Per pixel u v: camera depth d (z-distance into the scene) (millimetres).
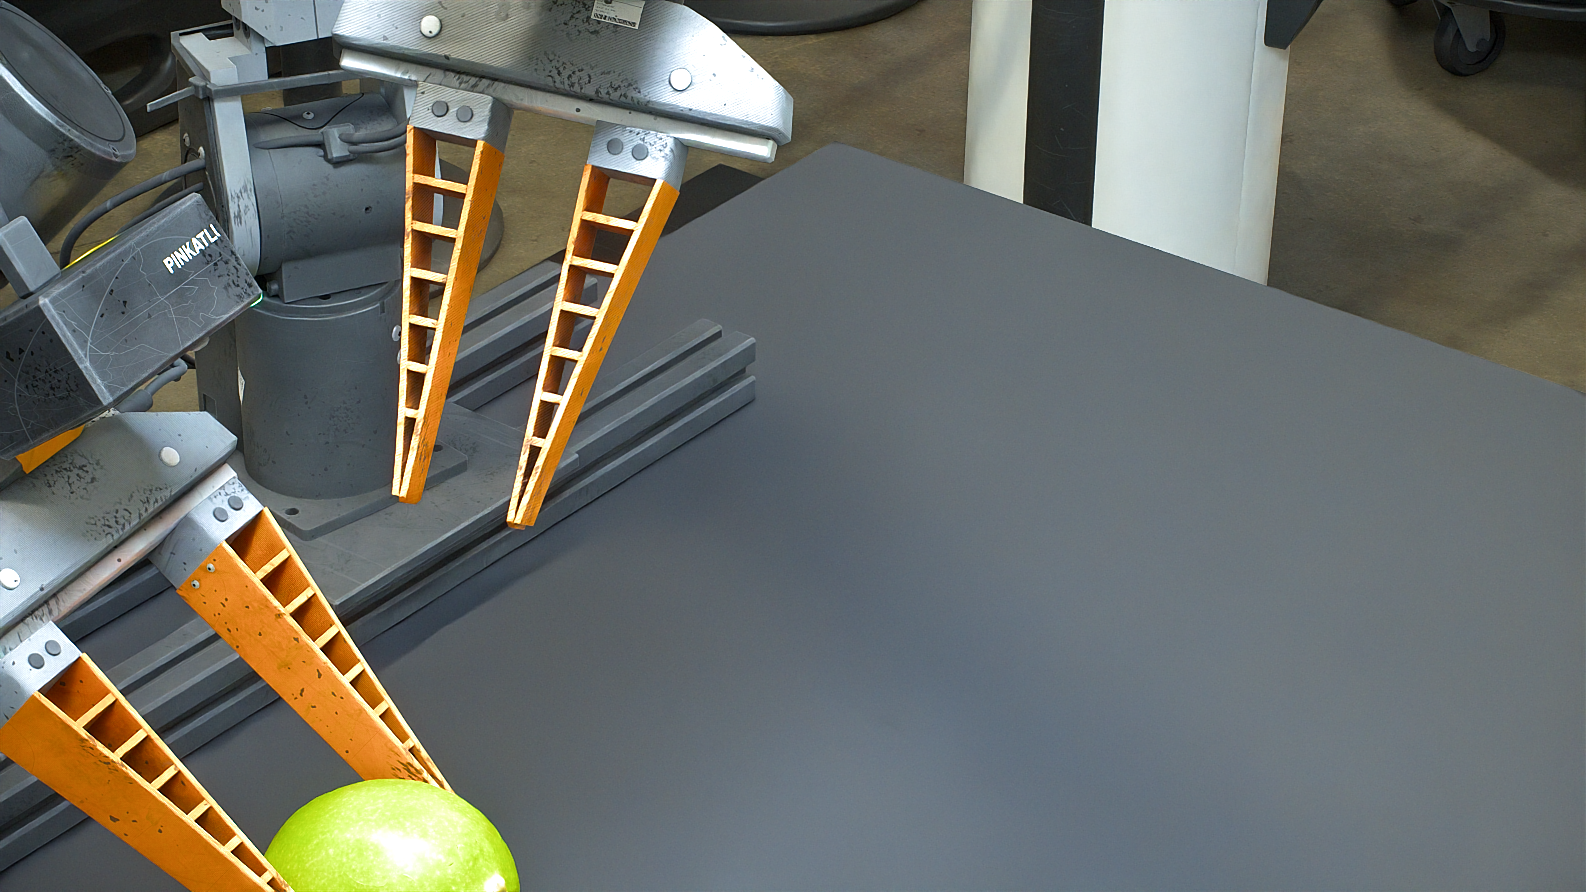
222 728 1334
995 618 1408
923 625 1403
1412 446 1524
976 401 1554
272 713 1348
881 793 1308
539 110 980
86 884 1258
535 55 968
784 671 1375
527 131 3407
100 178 954
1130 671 1377
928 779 1316
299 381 1374
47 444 953
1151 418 1542
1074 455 1515
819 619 1406
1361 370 1580
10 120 932
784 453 1515
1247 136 2936
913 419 1540
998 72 2937
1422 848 1283
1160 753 1331
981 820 1295
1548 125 3438
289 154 1337
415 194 977
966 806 1302
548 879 1263
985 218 1702
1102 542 1457
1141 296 1637
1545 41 3605
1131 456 1515
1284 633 1401
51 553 953
